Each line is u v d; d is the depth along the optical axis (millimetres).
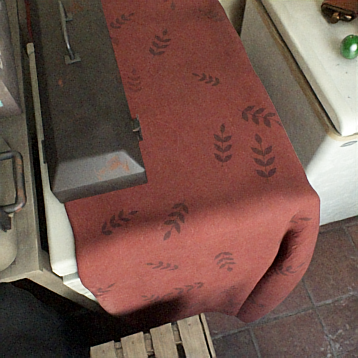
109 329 1412
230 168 678
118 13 889
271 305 1092
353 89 832
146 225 610
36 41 741
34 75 792
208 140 710
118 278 655
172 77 789
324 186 1116
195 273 737
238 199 640
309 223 694
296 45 903
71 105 633
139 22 874
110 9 895
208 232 623
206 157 691
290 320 1435
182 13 894
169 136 714
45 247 1568
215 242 661
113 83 677
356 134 834
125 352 709
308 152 976
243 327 1422
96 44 707
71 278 658
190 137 713
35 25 759
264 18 1034
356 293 1489
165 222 615
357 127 802
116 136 603
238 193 647
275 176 668
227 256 719
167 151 697
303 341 1398
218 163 684
